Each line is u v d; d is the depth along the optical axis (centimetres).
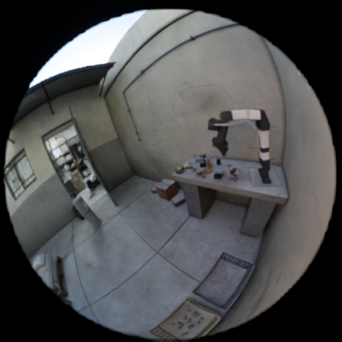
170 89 95.6
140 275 73.7
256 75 39.7
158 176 212.2
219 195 133.2
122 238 120.3
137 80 111.8
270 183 52.0
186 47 53.2
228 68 50.0
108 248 107.3
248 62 36.1
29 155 87.6
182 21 28.3
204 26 26.9
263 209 57.9
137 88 121.1
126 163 275.4
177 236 108.4
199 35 37.5
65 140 370.7
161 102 113.4
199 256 81.2
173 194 170.6
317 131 10.1
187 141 123.2
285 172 50.8
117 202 199.4
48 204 131.1
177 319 29.8
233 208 116.0
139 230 128.1
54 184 144.1
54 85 62.5
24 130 63.3
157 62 79.6
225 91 65.3
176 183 184.3
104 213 176.9
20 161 68.7
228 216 109.4
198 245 91.9
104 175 235.4
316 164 13.2
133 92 130.2
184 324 24.3
